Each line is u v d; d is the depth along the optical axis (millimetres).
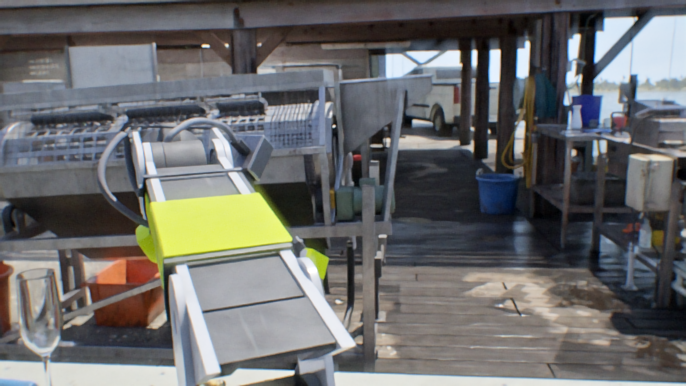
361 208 2542
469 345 3007
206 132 2700
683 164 3305
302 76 2564
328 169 2659
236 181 403
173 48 10566
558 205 4820
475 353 2917
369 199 2431
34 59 8523
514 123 7995
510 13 5543
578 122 5237
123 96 2661
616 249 4653
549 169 5785
